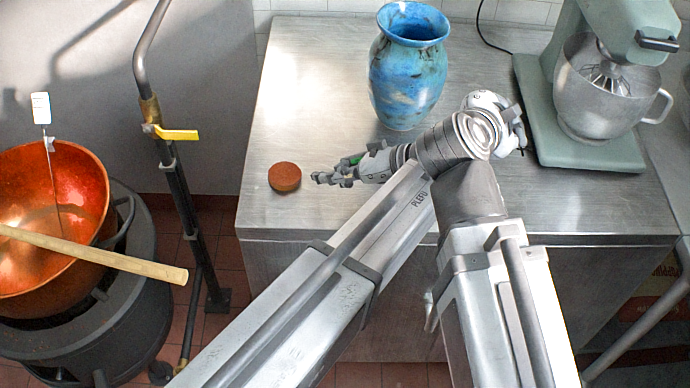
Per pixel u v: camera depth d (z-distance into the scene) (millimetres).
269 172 1012
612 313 1345
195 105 1647
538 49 1347
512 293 420
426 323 1151
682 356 1735
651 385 1450
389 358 1446
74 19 1376
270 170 1015
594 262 1055
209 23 1410
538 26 1409
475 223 461
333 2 1368
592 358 1740
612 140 1083
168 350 1716
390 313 1224
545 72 1206
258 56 1507
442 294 474
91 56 1483
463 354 419
